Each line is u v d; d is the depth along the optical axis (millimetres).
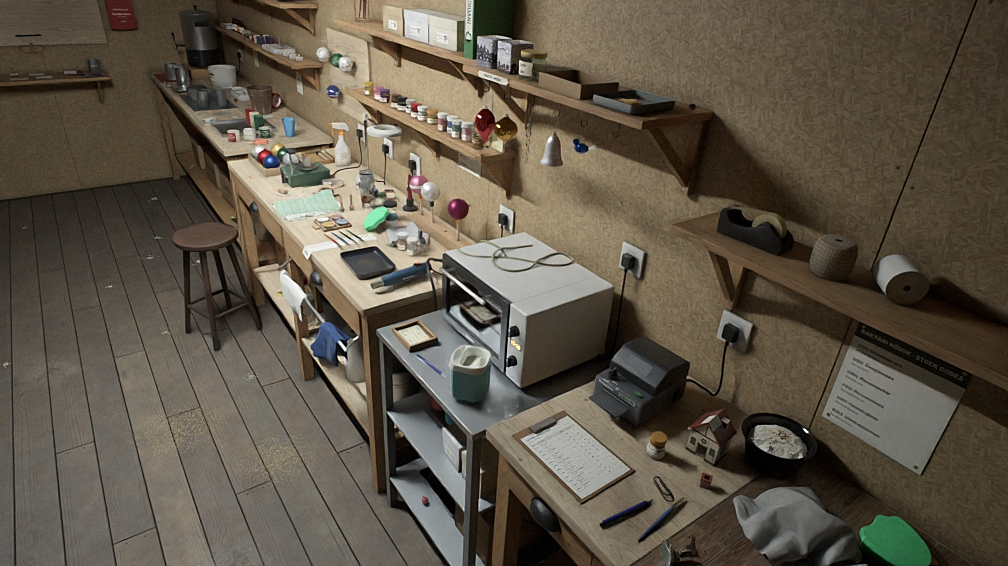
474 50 1865
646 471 1346
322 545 2159
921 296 1075
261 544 2148
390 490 2278
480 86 2141
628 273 1772
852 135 1176
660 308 1701
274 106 3980
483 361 1691
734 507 1268
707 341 1591
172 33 4583
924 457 1207
